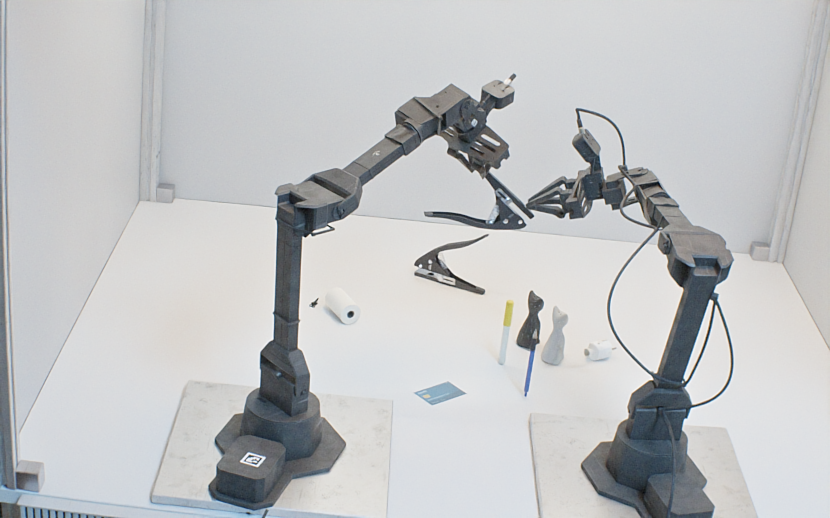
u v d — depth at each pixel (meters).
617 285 2.992
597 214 3.203
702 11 2.997
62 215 2.388
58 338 2.443
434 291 2.871
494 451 2.308
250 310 2.703
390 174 3.170
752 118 3.098
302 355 2.140
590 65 3.055
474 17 3.014
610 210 3.199
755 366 2.692
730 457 2.323
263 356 2.193
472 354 2.627
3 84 1.786
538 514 2.143
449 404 2.441
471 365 2.585
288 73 3.073
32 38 2.050
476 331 2.719
